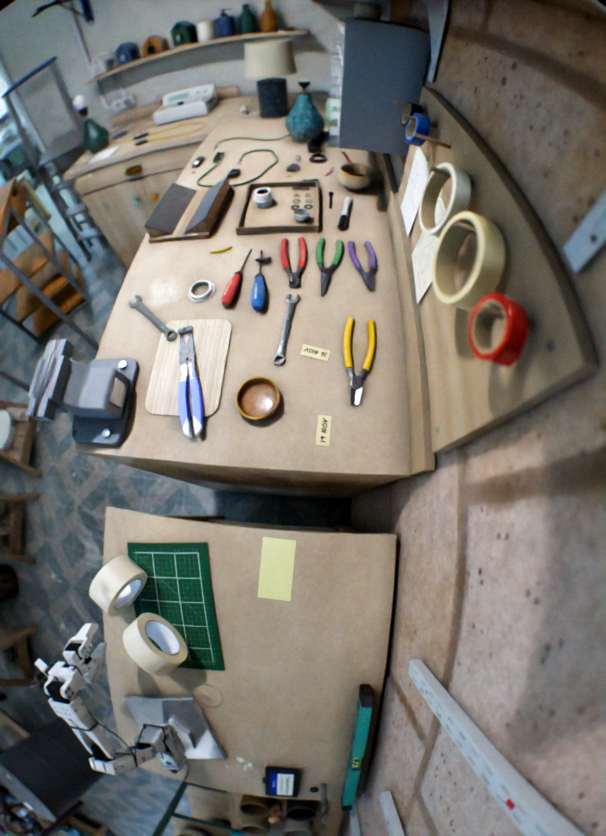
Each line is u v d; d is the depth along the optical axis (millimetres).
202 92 849
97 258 1816
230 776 392
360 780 388
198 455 498
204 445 503
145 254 631
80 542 1290
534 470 209
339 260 598
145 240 646
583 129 82
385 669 523
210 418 515
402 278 548
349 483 644
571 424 167
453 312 327
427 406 443
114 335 567
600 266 122
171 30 465
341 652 494
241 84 922
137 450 501
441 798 154
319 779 393
